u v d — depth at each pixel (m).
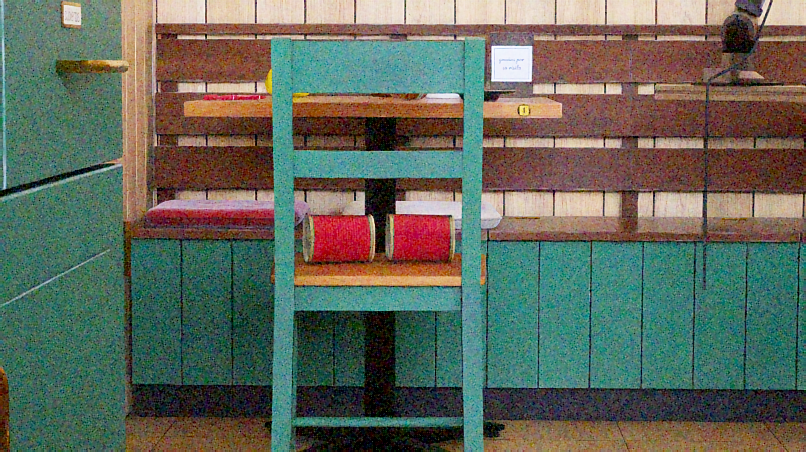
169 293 4.198
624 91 4.495
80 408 1.472
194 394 4.246
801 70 4.468
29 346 1.297
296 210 4.218
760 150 4.457
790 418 4.203
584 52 4.489
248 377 4.208
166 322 4.204
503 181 4.472
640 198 4.555
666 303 4.161
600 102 4.478
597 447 3.924
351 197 4.580
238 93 4.510
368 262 3.302
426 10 4.535
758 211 4.548
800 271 4.145
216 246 4.186
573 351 4.178
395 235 3.263
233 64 4.516
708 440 3.999
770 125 4.460
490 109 3.403
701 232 4.117
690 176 4.458
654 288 4.159
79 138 1.478
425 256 3.285
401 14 4.538
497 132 4.481
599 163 4.467
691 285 4.156
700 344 4.166
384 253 3.464
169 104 4.513
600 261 4.159
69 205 1.441
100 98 1.563
